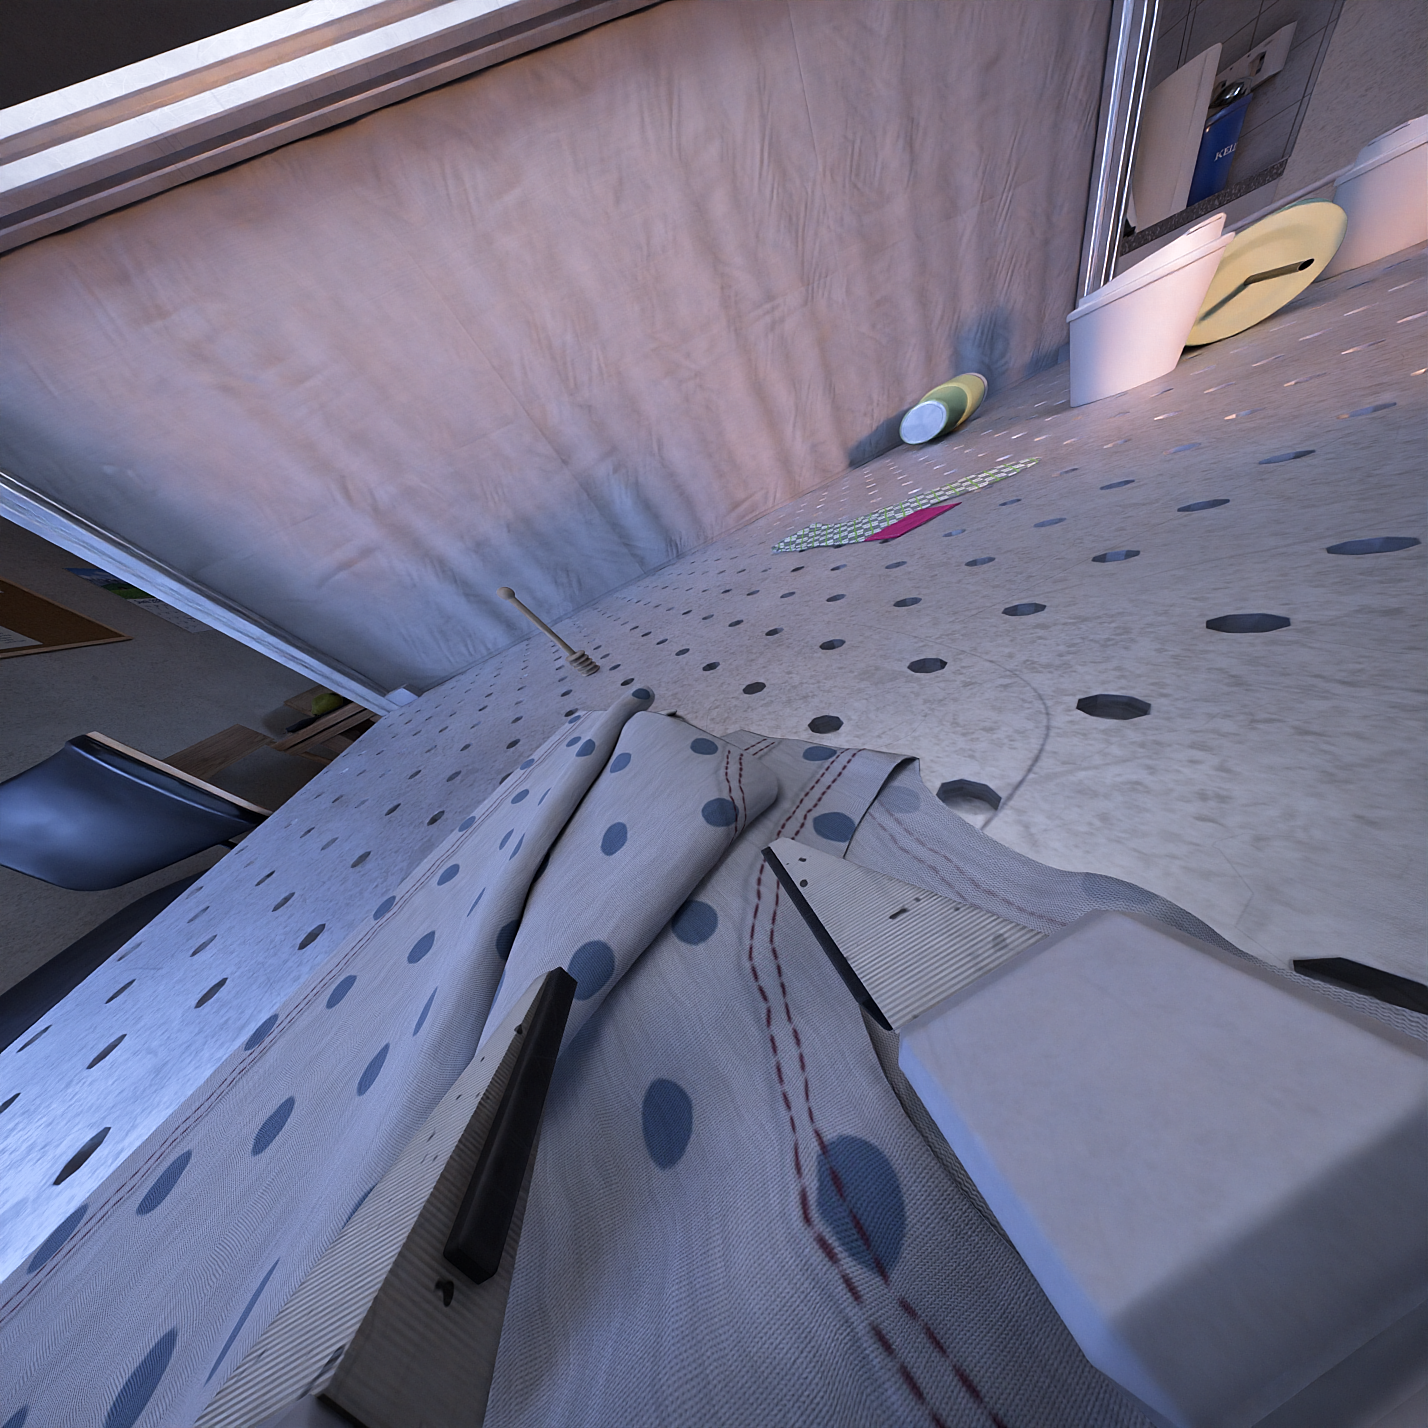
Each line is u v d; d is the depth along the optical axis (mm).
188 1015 143
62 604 1204
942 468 395
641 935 69
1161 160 746
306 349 426
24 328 360
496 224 429
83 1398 61
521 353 492
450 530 563
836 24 442
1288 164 780
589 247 463
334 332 427
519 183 421
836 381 653
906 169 533
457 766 254
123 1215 85
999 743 93
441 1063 70
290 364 429
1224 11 723
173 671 1341
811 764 111
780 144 478
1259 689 78
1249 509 127
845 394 671
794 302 568
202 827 674
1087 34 528
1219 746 72
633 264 486
